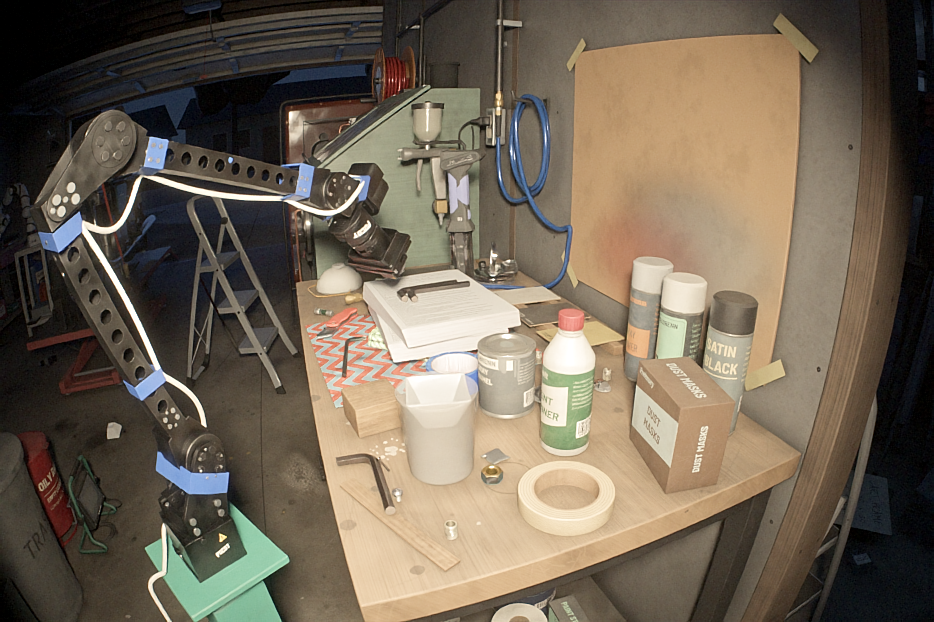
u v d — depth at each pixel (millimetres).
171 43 2878
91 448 2003
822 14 524
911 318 2055
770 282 728
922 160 1804
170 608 1289
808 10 542
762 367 767
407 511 599
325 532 1766
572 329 659
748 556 816
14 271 3634
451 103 1475
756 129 688
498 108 1358
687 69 786
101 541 1458
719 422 608
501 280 1387
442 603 502
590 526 571
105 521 1564
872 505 1744
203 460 556
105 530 1527
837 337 634
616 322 1144
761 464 686
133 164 416
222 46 3563
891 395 2215
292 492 1954
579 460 704
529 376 788
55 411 2255
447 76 1519
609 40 972
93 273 397
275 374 2670
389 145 1447
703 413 598
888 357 2202
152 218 3702
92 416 2274
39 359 2893
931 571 1435
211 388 2694
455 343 925
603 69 999
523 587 543
